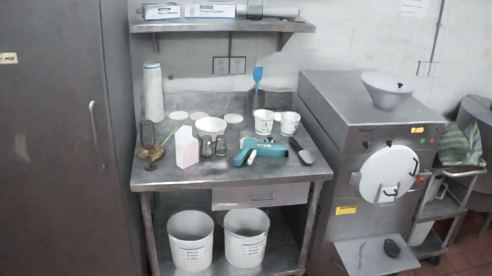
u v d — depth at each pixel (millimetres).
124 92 1655
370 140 1575
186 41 1914
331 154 1701
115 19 1397
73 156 1295
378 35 2090
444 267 2248
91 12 1066
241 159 1599
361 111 1636
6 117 1168
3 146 1217
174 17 1684
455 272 2208
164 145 1726
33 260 1507
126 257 1586
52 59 1110
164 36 1878
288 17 1844
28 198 1344
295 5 1921
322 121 1796
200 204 2379
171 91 2035
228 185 1532
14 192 1319
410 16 2061
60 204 1386
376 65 2186
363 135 1554
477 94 2449
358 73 2109
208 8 1700
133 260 1641
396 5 2014
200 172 1554
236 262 1919
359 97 1781
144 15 1646
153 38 1695
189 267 1853
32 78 1124
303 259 1902
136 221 1855
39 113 1188
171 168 1565
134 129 1998
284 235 2172
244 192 1610
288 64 2084
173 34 1882
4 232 1403
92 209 1425
